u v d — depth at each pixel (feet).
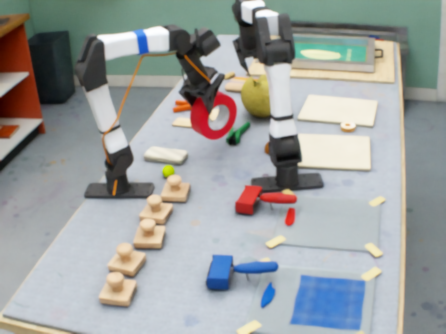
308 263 4.494
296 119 6.629
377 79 7.395
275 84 5.061
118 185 5.436
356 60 7.974
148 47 5.001
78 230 5.091
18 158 12.566
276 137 5.209
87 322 4.095
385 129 6.282
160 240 4.763
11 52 12.592
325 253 4.579
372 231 4.764
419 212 9.756
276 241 4.731
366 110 6.626
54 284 4.477
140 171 5.891
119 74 15.444
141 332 3.985
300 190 5.381
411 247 8.976
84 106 14.682
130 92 15.197
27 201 11.009
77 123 13.844
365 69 7.582
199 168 5.855
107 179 5.432
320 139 6.104
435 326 7.453
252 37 5.889
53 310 4.217
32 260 9.416
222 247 4.754
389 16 12.781
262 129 6.475
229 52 8.715
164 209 5.141
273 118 5.206
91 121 13.869
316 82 7.513
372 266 4.389
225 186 5.536
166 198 5.341
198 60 5.296
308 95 7.094
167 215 5.109
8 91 13.172
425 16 12.526
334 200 5.268
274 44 4.955
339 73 7.633
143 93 15.062
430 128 12.349
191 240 4.863
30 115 13.357
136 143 6.416
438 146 11.649
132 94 15.069
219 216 5.128
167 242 4.862
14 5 14.332
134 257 4.593
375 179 5.438
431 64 13.073
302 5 13.226
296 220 4.990
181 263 4.616
